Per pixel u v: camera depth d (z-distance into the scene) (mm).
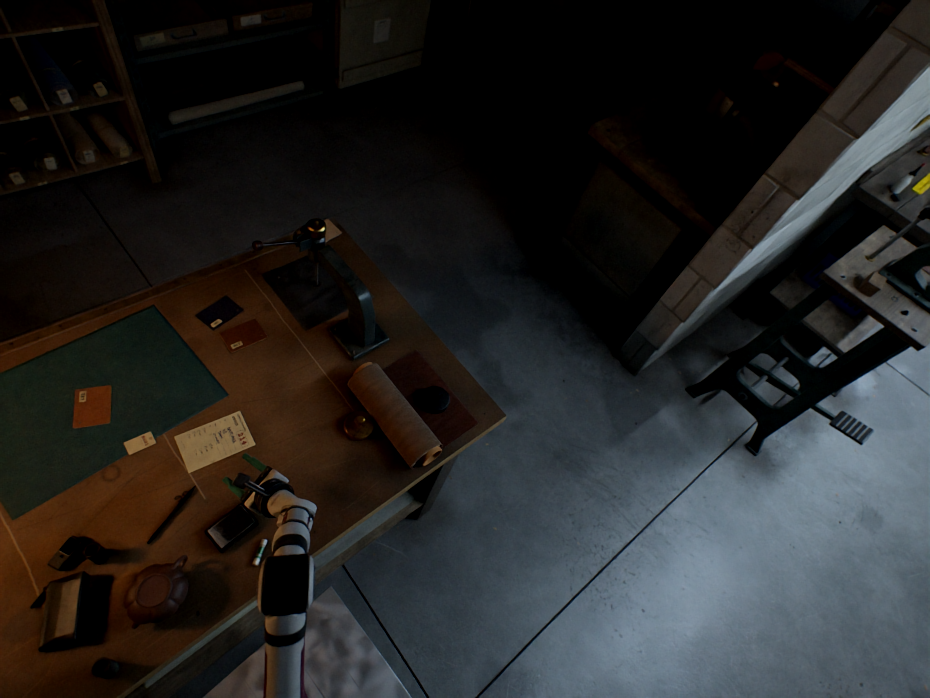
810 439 2813
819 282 3091
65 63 2481
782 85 2586
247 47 3128
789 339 3146
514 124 3724
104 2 2229
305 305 1640
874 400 3021
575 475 2472
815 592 2405
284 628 770
